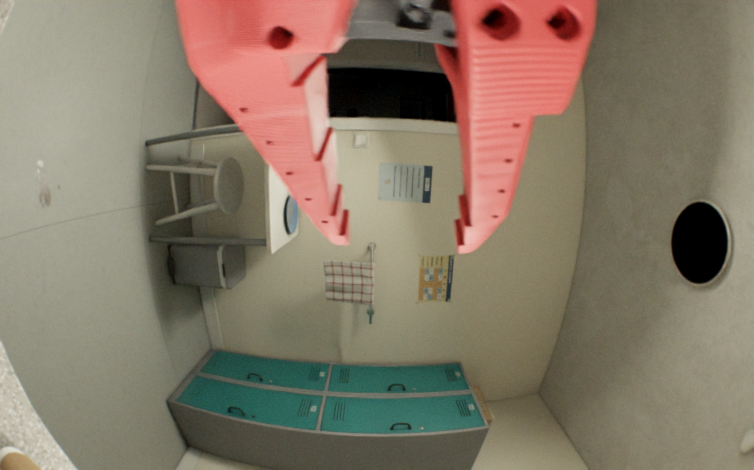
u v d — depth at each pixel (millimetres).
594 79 1234
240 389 1386
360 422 1235
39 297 471
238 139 1490
